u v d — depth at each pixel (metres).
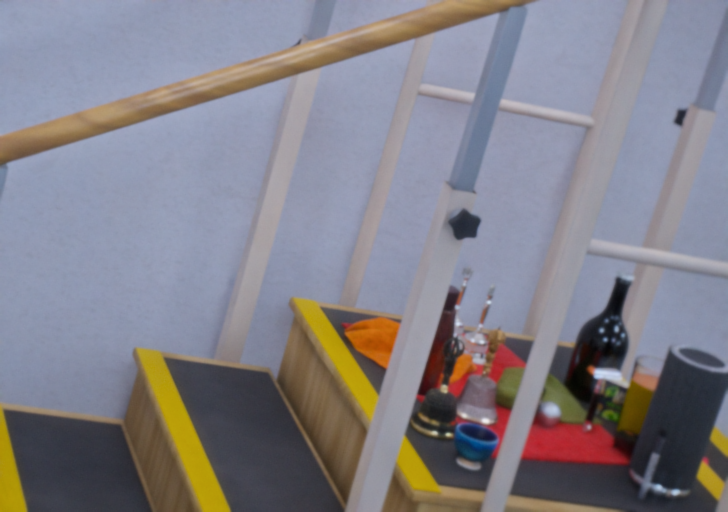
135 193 3.775
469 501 3.038
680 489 3.229
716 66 3.790
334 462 3.403
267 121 3.788
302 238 3.886
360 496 2.941
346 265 3.928
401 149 3.872
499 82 2.777
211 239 3.842
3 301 3.786
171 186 3.787
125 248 3.807
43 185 3.727
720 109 4.005
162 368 3.621
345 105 3.814
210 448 3.332
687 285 4.123
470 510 3.048
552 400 3.480
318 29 3.580
